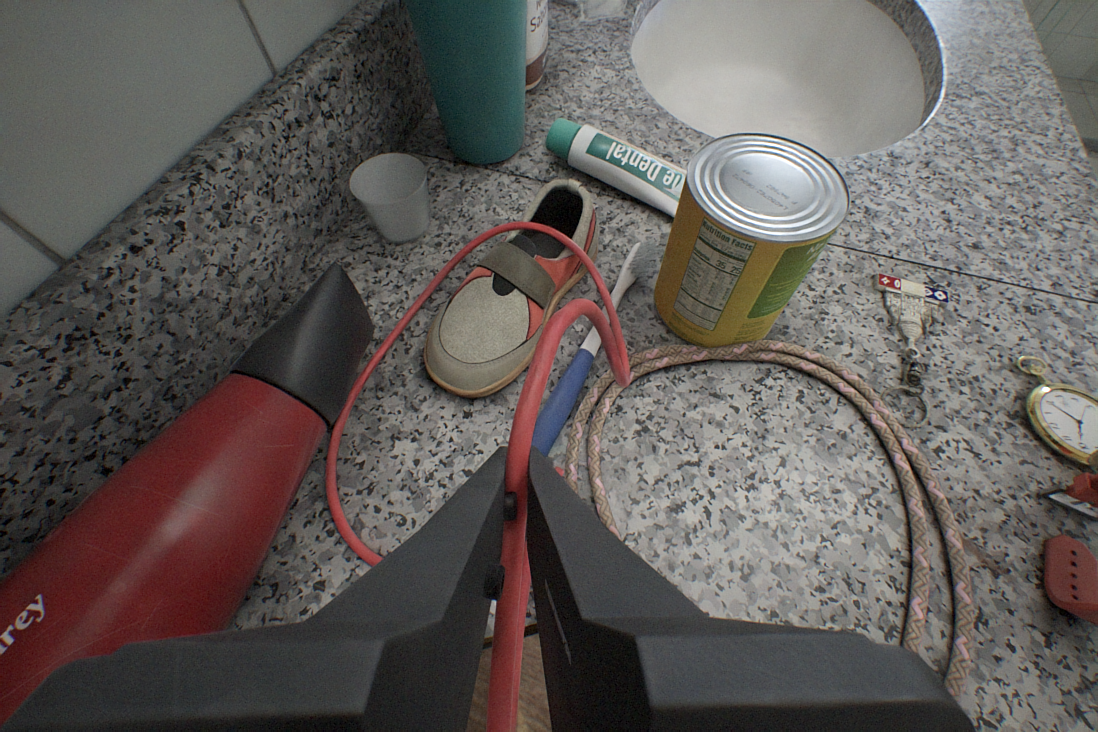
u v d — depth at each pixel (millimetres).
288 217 313
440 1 292
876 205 376
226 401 217
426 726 60
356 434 277
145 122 239
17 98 192
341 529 245
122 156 233
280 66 305
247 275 293
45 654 157
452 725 74
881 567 239
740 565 240
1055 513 253
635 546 245
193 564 185
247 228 284
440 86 347
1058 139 420
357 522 251
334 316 252
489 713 101
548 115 439
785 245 225
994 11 543
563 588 75
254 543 206
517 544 112
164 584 178
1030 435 276
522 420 110
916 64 553
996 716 208
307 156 315
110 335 226
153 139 244
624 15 539
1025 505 255
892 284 329
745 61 744
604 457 269
